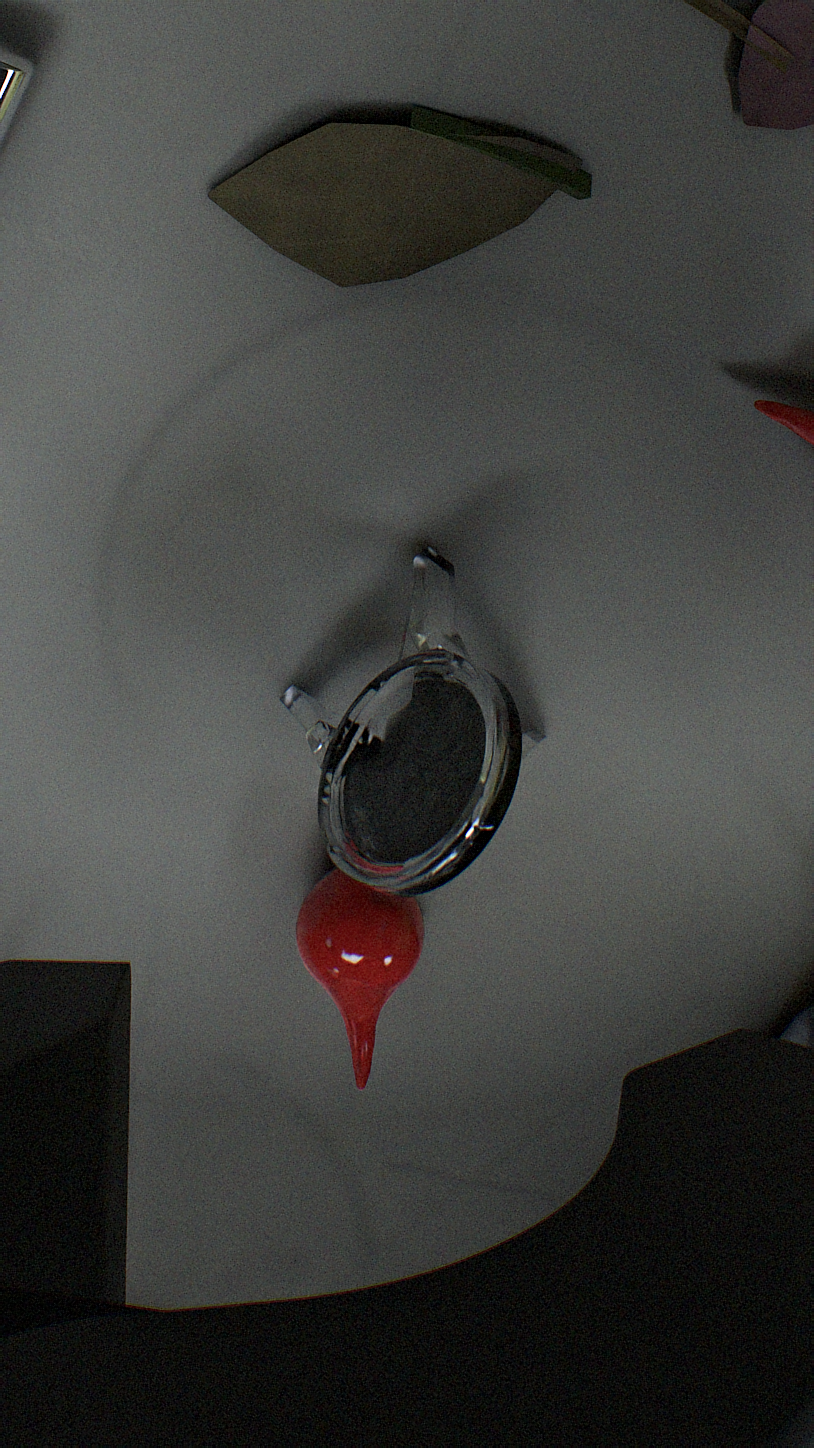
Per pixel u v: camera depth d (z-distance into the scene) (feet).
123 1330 0.580
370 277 1.030
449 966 1.156
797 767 1.140
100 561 1.070
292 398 1.054
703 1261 0.615
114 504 1.062
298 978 1.150
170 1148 1.173
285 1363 0.570
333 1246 1.202
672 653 1.113
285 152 1.011
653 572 1.099
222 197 1.019
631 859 1.147
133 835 1.116
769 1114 0.719
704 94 1.028
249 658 1.093
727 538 1.097
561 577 1.095
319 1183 1.189
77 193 1.015
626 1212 0.637
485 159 1.022
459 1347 0.577
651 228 1.045
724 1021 1.182
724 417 1.078
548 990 1.166
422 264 1.030
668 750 1.130
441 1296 0.596
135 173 1.014
